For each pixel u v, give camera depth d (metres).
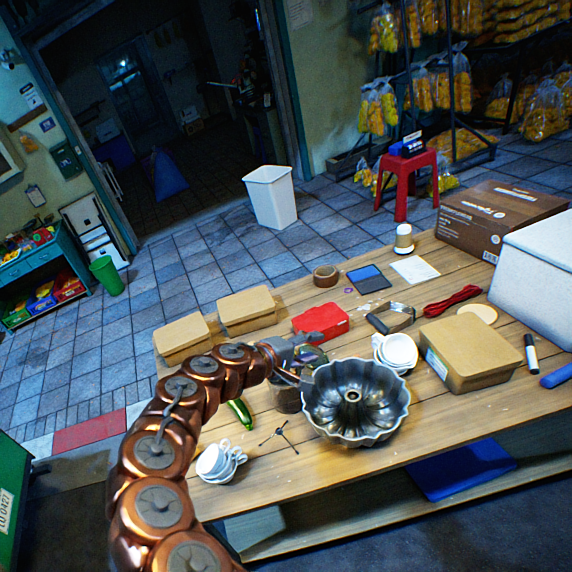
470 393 0.772
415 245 1.172
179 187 4.802
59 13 2.483
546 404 0.675
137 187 5.992
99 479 2.122
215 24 5.436
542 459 1.023
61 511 2.082
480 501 1.181
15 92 2.826
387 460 0.773
